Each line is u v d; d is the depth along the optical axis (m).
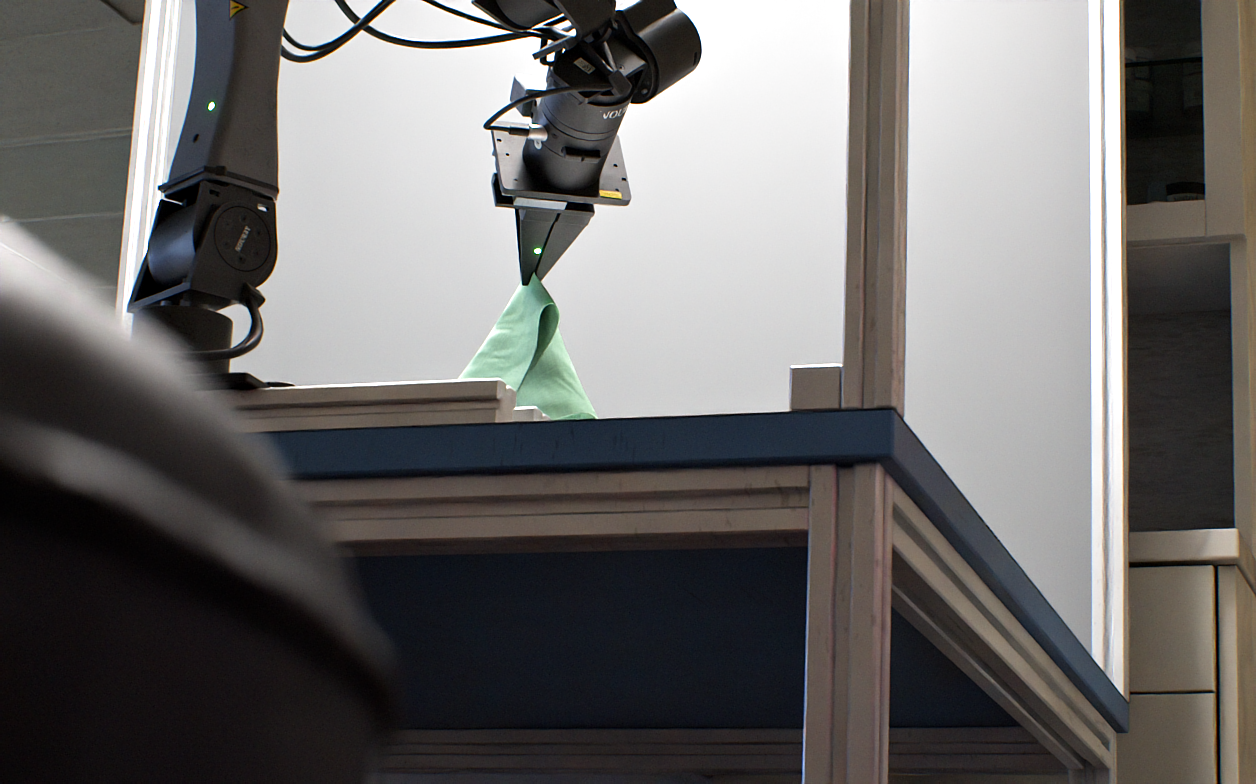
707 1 2.767
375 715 0.220
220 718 0.170
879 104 1.533
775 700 2.338
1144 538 2.573
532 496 1.542
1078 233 2.587
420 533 1.555
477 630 2.059
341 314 2.796
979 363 2.582
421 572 1.846
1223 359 3.009
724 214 2.700
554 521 1.533
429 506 1.568
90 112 6.807
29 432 0.150
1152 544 2.569
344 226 2.821
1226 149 2.801
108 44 6.362
